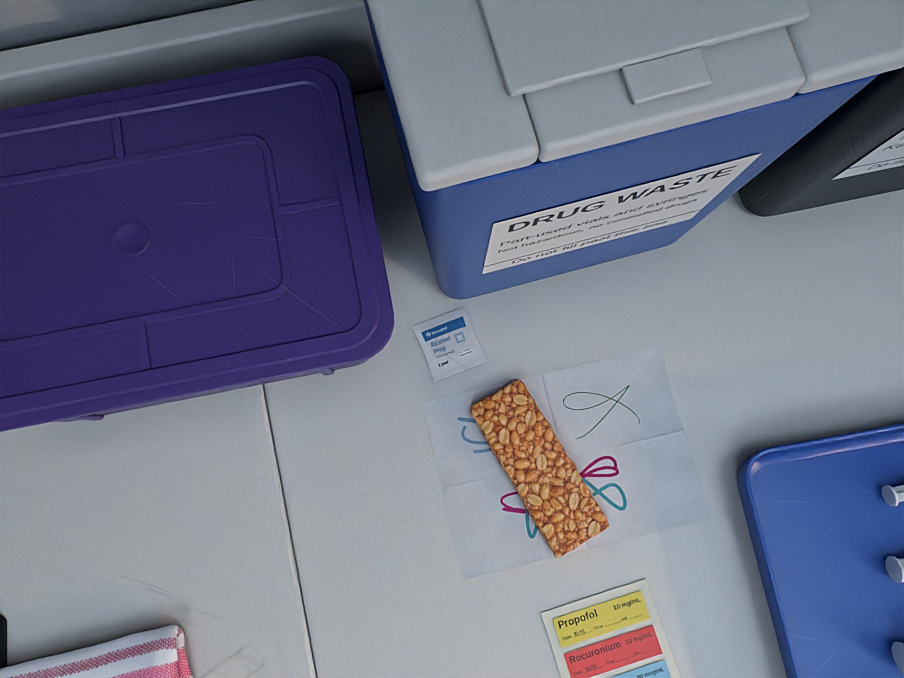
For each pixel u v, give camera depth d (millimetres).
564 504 475
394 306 517
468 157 271
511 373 507
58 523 489
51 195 407
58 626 476
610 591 477
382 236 527
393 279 521
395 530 487
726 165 354
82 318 393
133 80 473
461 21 282
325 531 487
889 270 520
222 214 404
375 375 507
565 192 328
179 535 487
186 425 501
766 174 478
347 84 419
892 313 514
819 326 512
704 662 470
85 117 415
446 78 278
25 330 392
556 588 479
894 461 491
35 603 479
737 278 519
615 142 283
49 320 393
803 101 295
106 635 475
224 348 390
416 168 273
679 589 478
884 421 499
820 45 279
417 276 521
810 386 504
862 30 280
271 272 398
